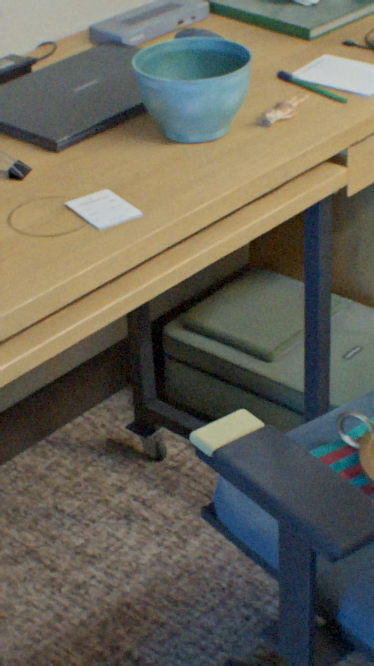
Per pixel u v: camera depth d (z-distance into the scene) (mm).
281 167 1856
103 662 2125
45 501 2461
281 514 1371
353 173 2032
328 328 2102
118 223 1729
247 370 2479
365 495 1371
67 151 1913
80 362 2636
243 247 2897
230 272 2893
